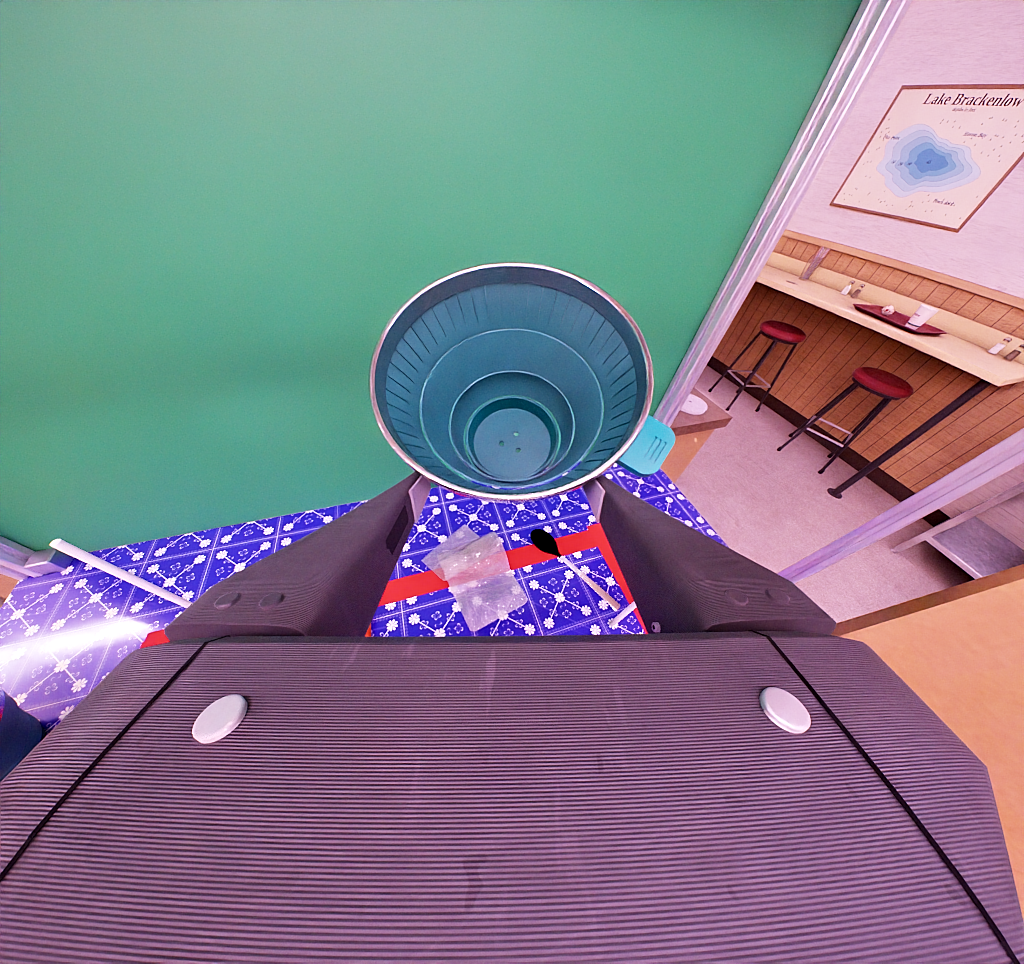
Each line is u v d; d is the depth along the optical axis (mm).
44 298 231
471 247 304
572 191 293
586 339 173
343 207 253
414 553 476
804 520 1825
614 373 163
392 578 447
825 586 1531
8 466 312
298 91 200
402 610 418
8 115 167
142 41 165
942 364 1708
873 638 224
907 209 1684
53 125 175
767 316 2538
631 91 250
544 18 207
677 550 81
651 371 140
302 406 374
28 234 204
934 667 195
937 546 1536
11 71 156
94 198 204
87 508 379
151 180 207
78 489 357
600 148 274
